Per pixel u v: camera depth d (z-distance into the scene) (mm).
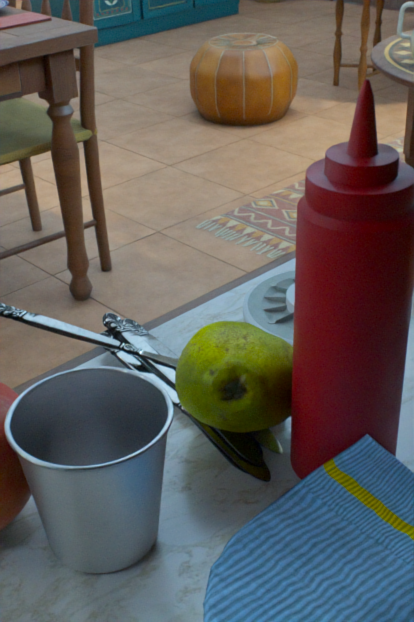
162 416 401
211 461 469
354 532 415
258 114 3565
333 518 423
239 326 465
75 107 3905
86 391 420
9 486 396
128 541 392
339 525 419
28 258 2616
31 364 2120
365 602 379
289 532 416
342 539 411
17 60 1900
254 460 462
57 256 2622
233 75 3472
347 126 3569
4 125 2339
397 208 365
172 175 3162
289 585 388
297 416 435
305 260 387
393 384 412
